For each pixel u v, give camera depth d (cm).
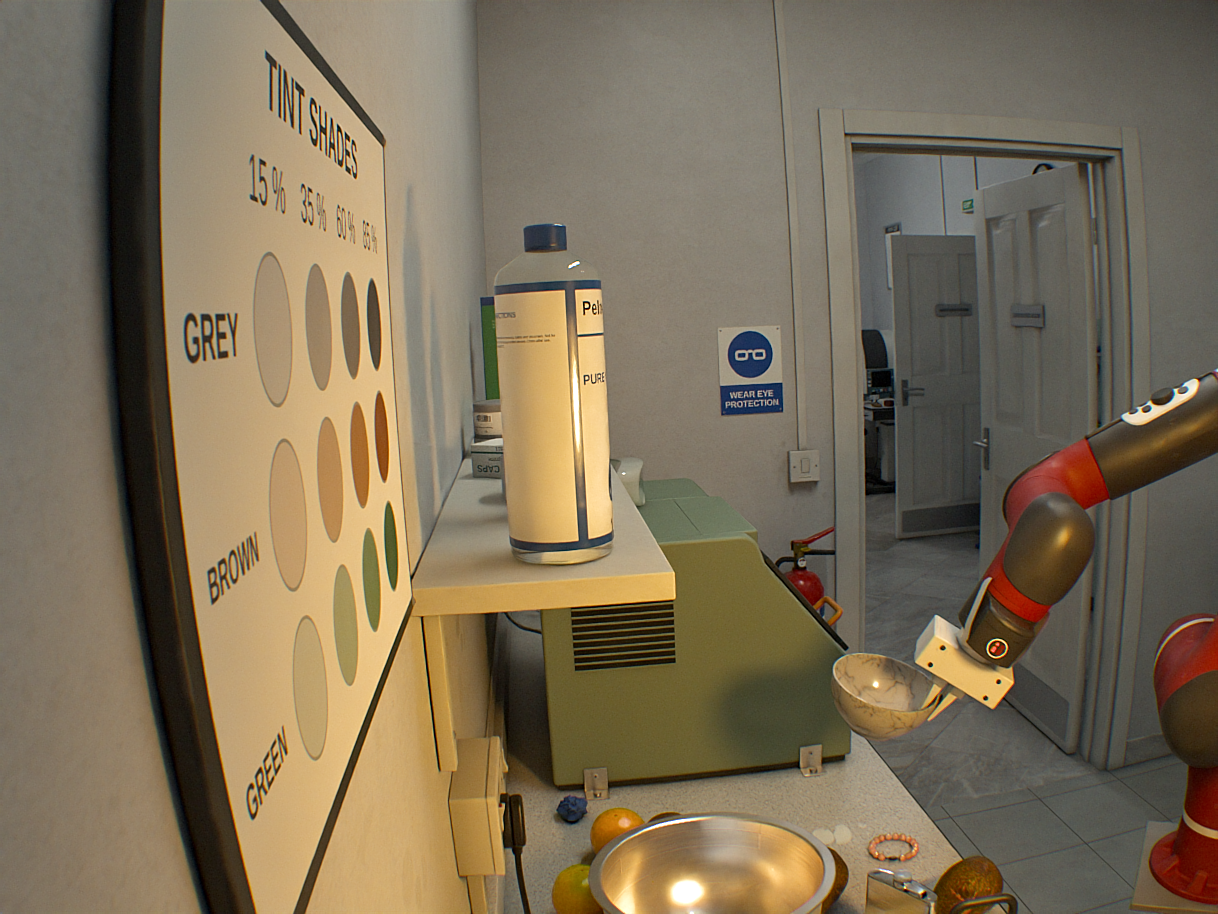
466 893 91.2
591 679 144.2
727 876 111.5
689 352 270.7
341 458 45.0
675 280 267.9
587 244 264.4
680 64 260.6
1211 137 278.9
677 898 110.3
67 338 18.9
